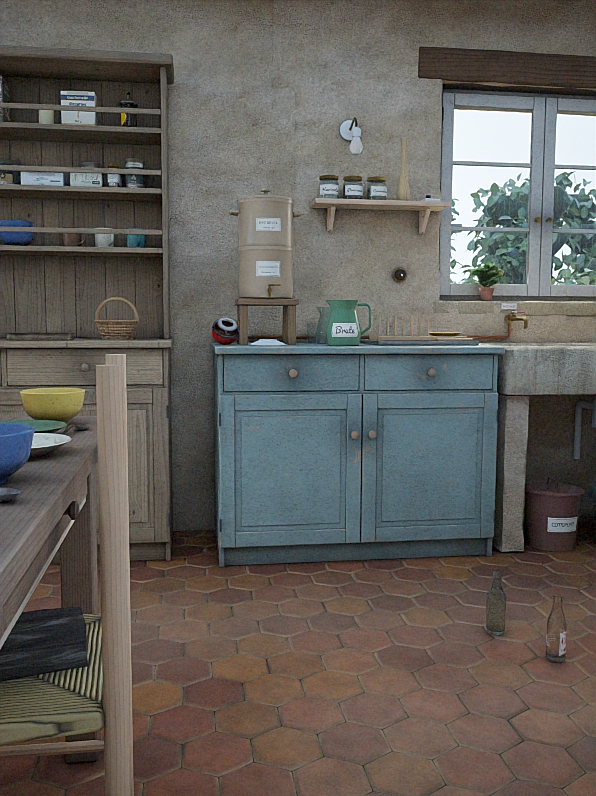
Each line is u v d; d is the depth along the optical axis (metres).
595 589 2.759
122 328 2.961
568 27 3.537
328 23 3.381
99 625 1.303
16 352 2.892
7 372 2.897
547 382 3.080
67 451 1.258
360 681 2.055
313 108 3.416
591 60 3.567
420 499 3.054
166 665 2.134
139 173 3.081
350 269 3.515
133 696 1.957
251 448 2.934
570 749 1.725
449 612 2.534
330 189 3.326
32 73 3.143
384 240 3.511
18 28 3.211
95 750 1.368
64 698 1.051
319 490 2.990
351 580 2.842
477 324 3.615
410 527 3.057
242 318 3.045
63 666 1.136
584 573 2.938
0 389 2.892
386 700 1.943
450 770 1.642
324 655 2.204
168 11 3.279
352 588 2.758
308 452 2.968
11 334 2.852
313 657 2.189
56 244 3.275
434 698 1.953
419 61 3.455
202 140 3.367
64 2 3.218
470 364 3.042
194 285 3.423
